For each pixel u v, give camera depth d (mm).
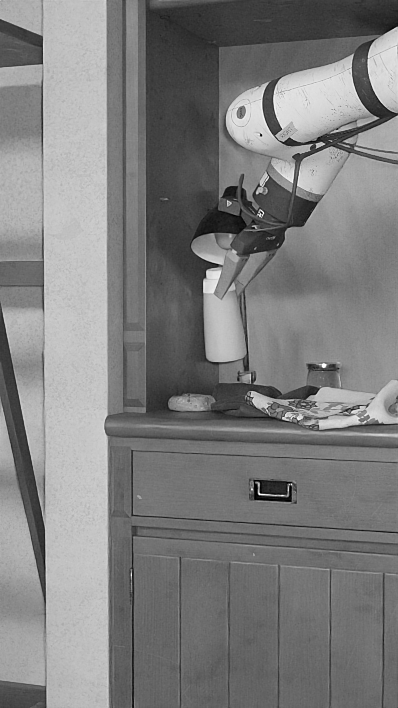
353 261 2506
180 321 2420
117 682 2225
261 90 1909
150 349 2289
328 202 2520
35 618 2805
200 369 2520
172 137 2371
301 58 2530
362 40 2483
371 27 2403
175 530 2211
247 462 2132
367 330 2500
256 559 2132
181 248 2420
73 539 2255
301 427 2073
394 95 1727
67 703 2271
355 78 1758
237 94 2581
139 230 2245
